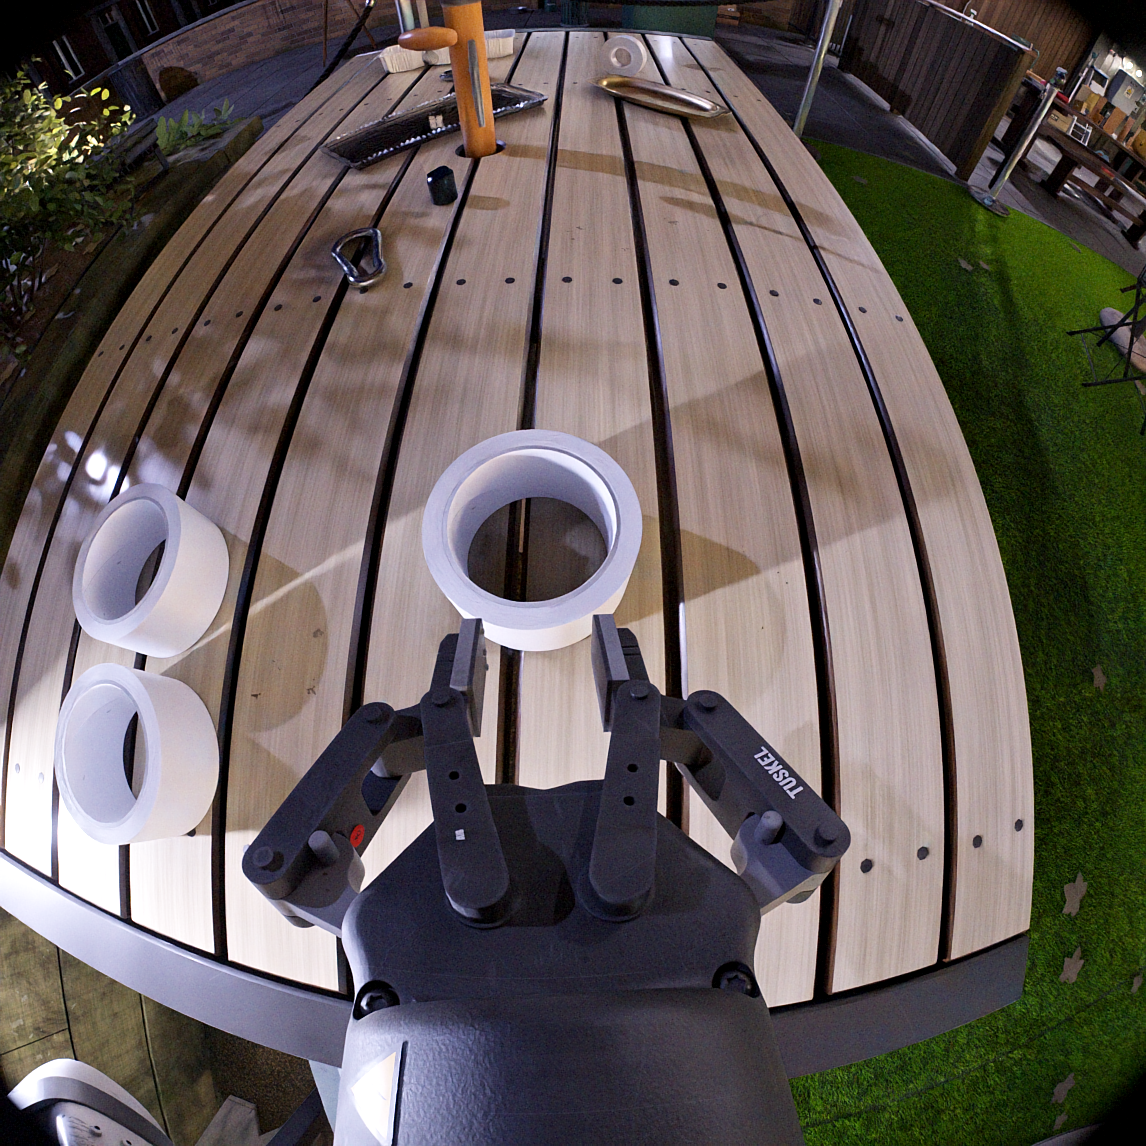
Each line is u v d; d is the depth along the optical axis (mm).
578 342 319
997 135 2568
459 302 336
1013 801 213
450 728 120
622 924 78
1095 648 977
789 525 273
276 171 454
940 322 1386
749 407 301
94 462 301
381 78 588
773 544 269
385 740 118
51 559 272
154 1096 451
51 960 390
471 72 325
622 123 479
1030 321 1439
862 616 254
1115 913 704
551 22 2923
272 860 81
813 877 90
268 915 201
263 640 252
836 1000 185
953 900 198
